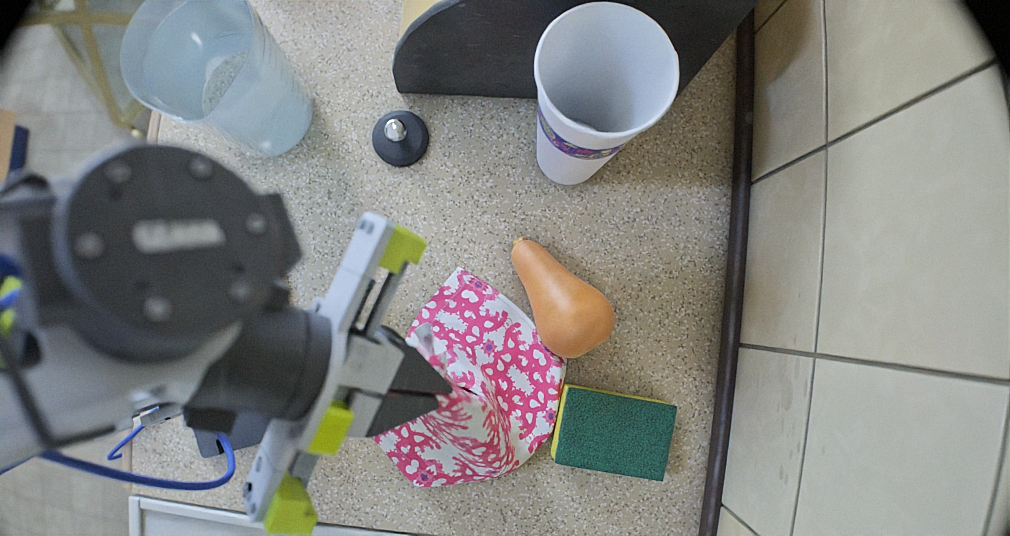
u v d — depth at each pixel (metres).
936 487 0.209
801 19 0.355
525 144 0.457
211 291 0.124
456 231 0.457
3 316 0.164
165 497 0.457
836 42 0.311
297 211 0.457
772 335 0.381
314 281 0.457
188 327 0.117
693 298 0.457
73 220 0.104
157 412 0.303
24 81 1.317
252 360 0.191
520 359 0.453
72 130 1.317
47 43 1.317
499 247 0.457
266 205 0.142
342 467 0.457
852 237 0.293
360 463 0.457
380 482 0.457
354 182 0.457
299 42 0.457
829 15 0.318
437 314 0.454
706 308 0.457
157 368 0.147
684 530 0.457
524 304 0.457
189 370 0.154
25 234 0.098
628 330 0.457
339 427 0.221
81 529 1.317
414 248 0.238
